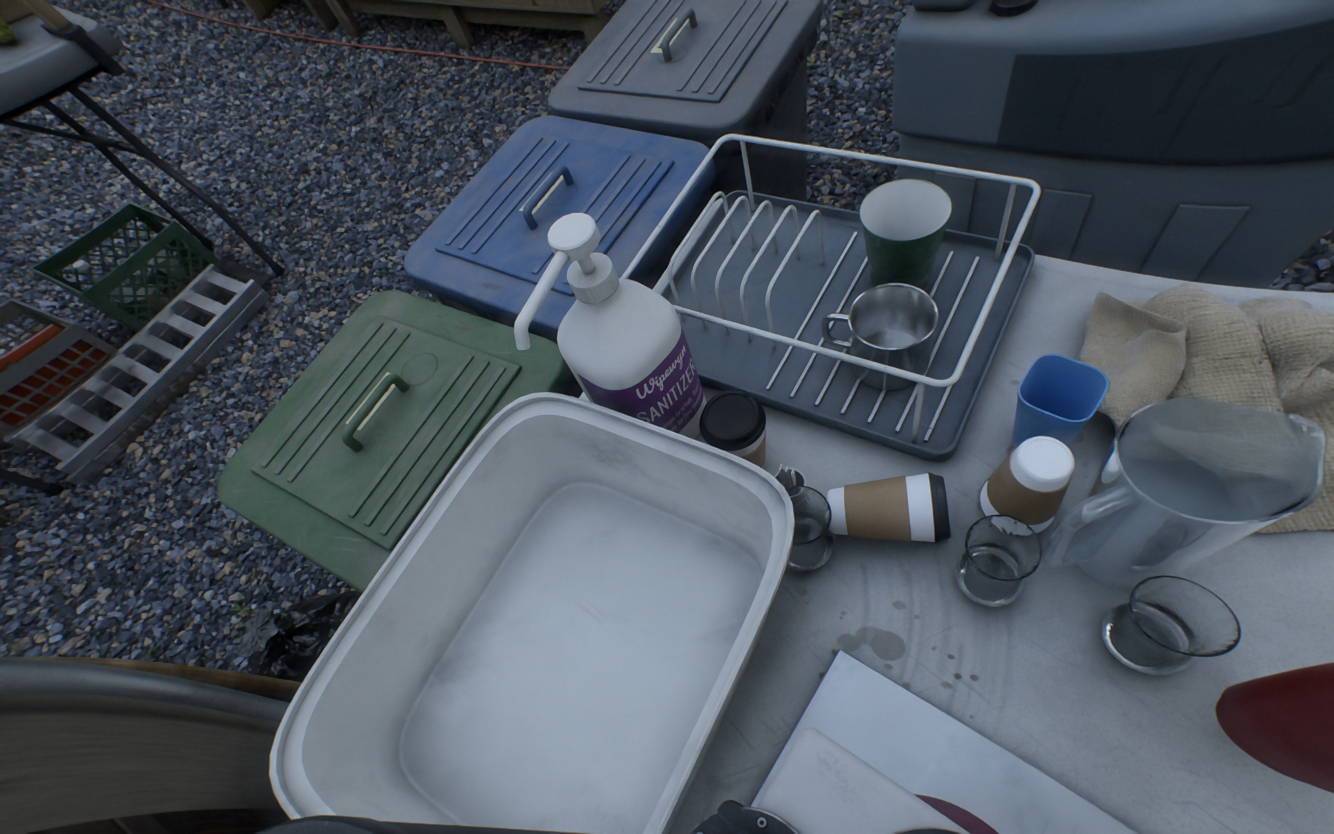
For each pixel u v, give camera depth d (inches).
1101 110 32.49
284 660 51.11
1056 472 22.17
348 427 41.21
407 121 108.61
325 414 44.54
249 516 42.26
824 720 23.50
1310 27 28.53
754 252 35.87
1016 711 22.71
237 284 93.06
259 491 43.11
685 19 55.75
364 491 40.59
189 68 137.80
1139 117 32.08
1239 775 20.97
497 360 43.38
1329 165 32.13
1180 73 30.34
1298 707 17.17
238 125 122.49
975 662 23.74
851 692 23.73
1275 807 20.63
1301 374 23.98
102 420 84.96
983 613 24.48
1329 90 29.68
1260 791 20.79
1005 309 30.39
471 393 42.49
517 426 27.14
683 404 28.50
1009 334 29.91
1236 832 20.48
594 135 53.59
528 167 52.81
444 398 42.83
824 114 85.22
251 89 128.08
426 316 47.62
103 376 89.33
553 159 52.54
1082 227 38.41
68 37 71.37
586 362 25.20
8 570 79.06
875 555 26.46
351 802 22.13
